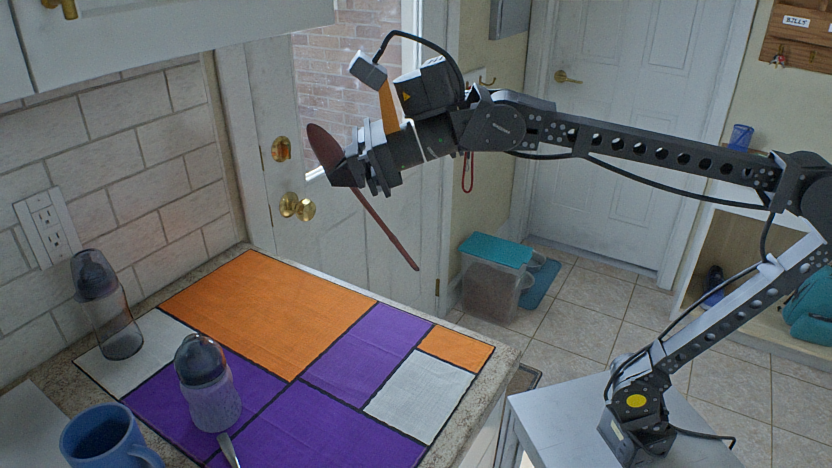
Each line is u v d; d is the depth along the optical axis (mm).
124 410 541
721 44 1897
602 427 848
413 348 765
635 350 2039
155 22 430
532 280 2375
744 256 2121
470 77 1748
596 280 2471
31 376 696
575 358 2003
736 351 2020
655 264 2513
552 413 898
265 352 754
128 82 722
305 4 584
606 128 558
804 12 1527
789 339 1887
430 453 607
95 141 705
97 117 696
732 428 1679
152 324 804
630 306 2292
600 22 2118
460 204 2053
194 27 466
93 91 678
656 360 722
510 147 567
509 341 2092
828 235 531
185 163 860
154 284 872
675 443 833
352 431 633
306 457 597
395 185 613
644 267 2565
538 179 2651
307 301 863
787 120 1793
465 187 2048
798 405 1752
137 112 750
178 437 616
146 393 678
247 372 718
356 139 606
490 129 561
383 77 559
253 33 532
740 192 1707
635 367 737
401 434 629
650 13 1989
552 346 2065
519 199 2615
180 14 449
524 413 899
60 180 674
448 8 1502
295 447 610
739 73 1814
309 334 790
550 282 2451
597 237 2623
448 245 2025
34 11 338
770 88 1776
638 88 2163
